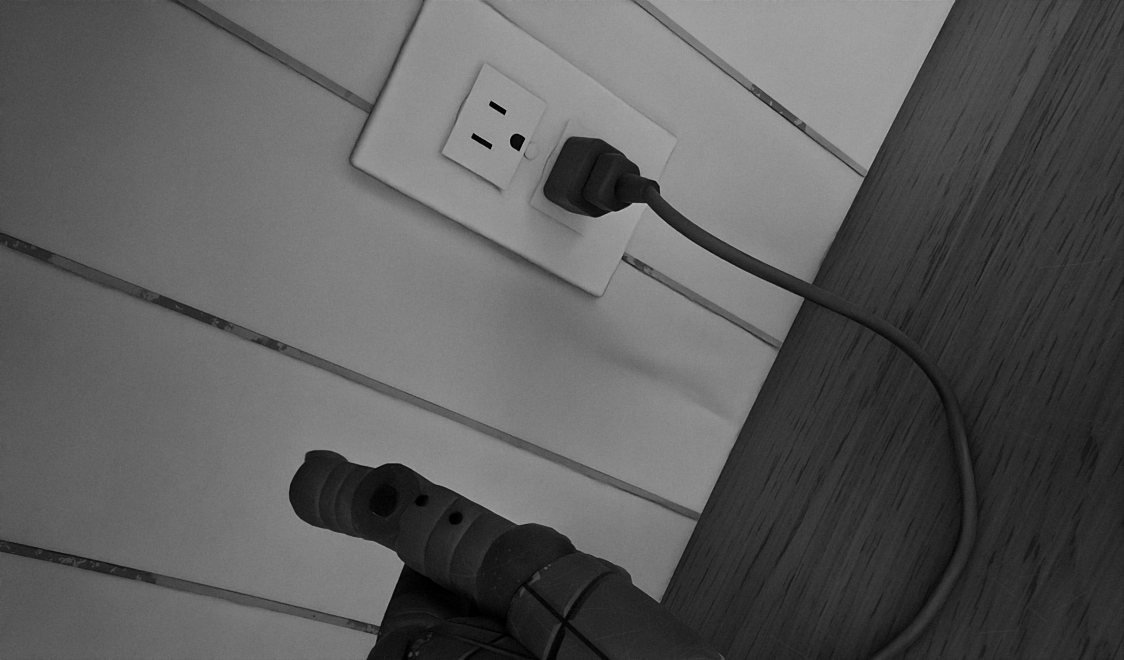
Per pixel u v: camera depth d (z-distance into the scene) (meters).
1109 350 0.326
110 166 0.290
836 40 0.411
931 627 0.336
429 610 0.164
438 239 0.345
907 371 0.380
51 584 0.310
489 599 0.156
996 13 0.417
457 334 0.357
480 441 0.372
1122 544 0.301
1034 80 0.389
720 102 0.390
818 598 0.373
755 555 0.404
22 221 0.283
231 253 0.312
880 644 0.347
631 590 0.151
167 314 0.307
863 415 0.388
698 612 0.416
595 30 0.356
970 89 0.411
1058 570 0.312
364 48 0.317
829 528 0.381
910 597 0.345
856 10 0.412
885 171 0.429
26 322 0.289
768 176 0.410
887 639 0.346
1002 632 0.318
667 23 0.368
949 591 0.333
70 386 0.299
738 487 0.424
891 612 0.349
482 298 0.358
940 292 0.383
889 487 0.367
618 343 0.392
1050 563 0.315
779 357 0.435
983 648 0.321
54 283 0.290
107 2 0.281
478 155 0.335
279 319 0.324
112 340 0.301
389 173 0.324
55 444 0.301
